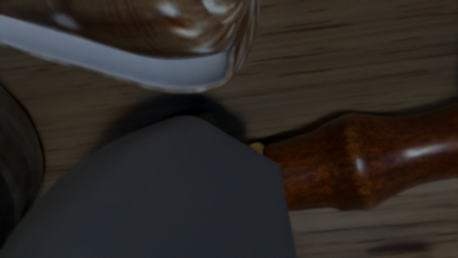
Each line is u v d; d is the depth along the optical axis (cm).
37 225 7.3
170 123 10.6
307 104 18.5
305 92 18.2
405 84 18.1
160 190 8.8
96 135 19.2
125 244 7.6
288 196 17.3
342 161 16.9
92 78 17.6
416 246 23.8
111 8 12.2
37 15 13.5
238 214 9.4
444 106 18.7
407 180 17.1
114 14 12.2
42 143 19.4
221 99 18.3
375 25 16.6
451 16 16.4
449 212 22.4
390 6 16.2
